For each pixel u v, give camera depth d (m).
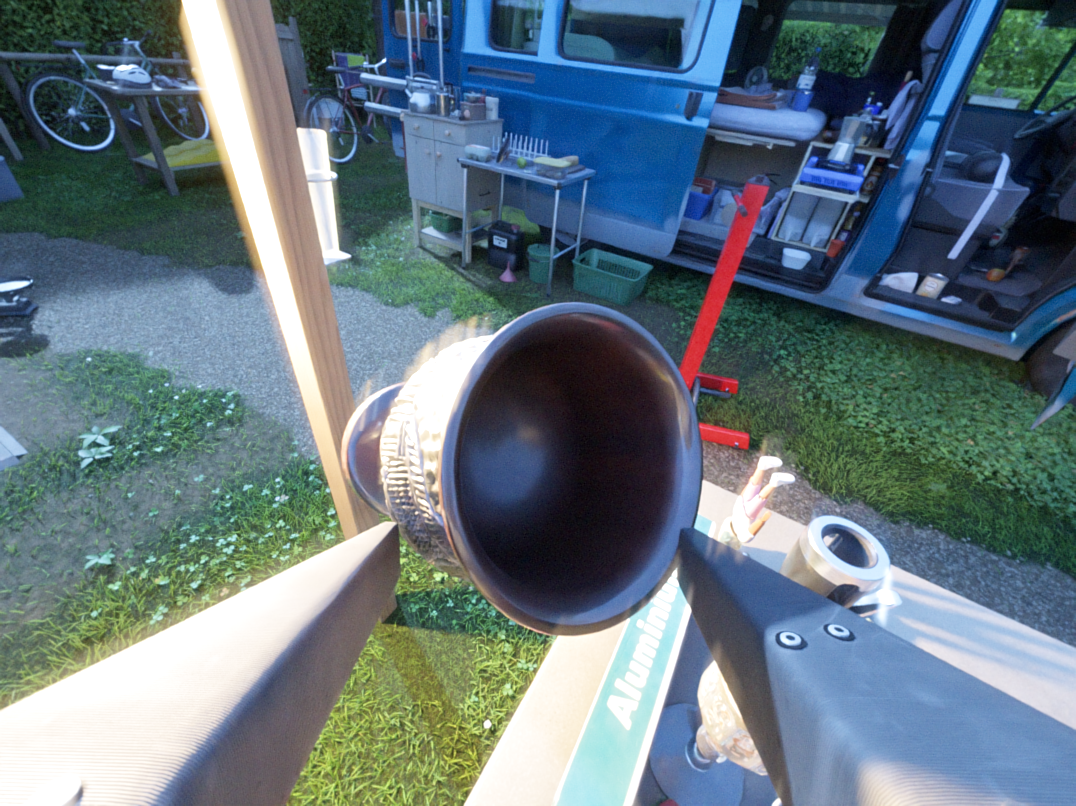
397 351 2.305
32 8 4.536
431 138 2.901
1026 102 5.519
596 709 0.338
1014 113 3.081
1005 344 2.367
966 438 2.106
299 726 0.071
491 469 0.169
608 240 3.133
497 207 3.338
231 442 1.706
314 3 6.590
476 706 1.107
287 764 0.068
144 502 1.474
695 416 0.126
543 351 0.141
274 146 0.524
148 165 3.805
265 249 0.601
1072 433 2.177
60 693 0.059
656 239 2.944
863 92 2.912
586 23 4.046
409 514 0.118
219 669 0.064
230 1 0.438
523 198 3.378
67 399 1.816
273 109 0.508
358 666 1.153
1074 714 0.411
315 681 0.076
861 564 0.309
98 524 1.397
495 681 1.140
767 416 2.155
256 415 1.842
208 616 0.077
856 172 2.233
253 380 2.017
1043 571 1.585
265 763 0.062
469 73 3.127
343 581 0.090
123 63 4.846
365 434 0.209
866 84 2.918
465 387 0.089
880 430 2.149
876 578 0.284
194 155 3.944
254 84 0.483
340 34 7.232
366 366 2.178
